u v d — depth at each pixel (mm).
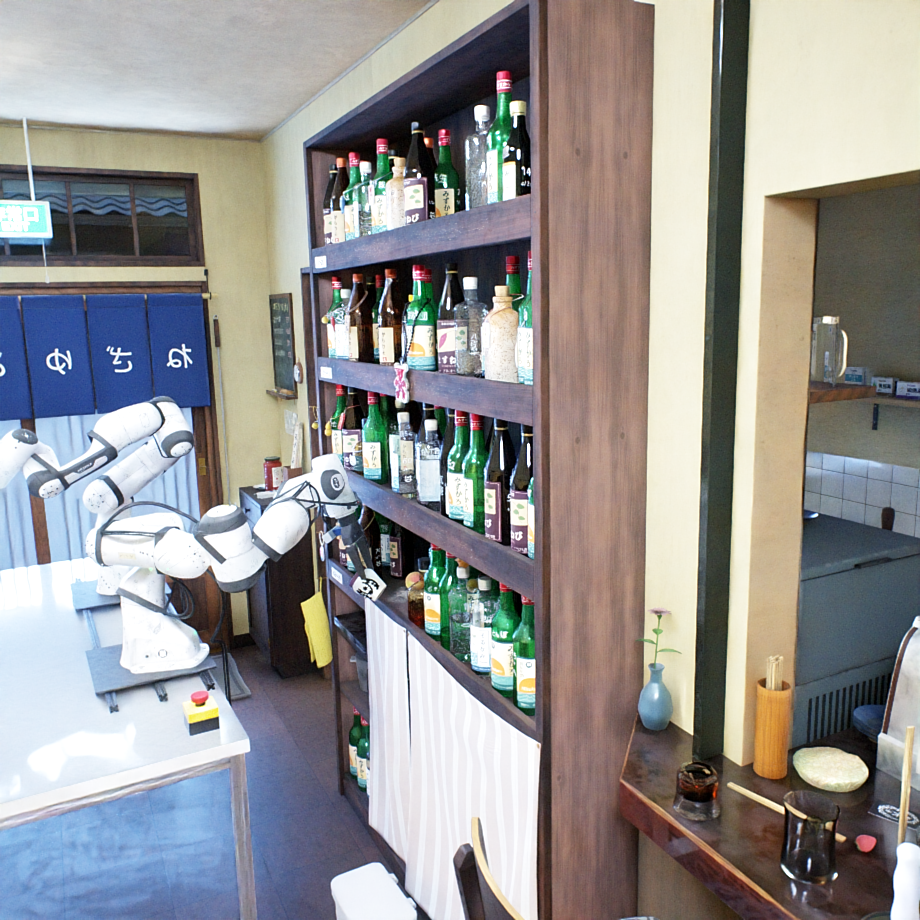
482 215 1702
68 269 3898
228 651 4496
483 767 1962
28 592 2860
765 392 1437
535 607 1667
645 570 1752
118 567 2737
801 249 1425
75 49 2703
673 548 1664
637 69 1556
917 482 2962
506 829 1903
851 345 3148
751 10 1354
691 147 1507
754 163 1381
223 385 4296
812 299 1454
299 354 3964
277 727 3659
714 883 1308
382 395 2781
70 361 3895
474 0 2150
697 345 1544
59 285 3885
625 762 1569
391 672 2454
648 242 1626
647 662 1777
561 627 1671
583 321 1586
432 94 2082
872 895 1204
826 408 3278
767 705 1483
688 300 1554
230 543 1949
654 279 1633
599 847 1808
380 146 2317
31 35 2559
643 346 1658
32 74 2968
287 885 2648
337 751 3107
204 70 2971
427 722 2263
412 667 2311
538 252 1525
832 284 3196
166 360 4083
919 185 2845
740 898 1258
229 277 4229
